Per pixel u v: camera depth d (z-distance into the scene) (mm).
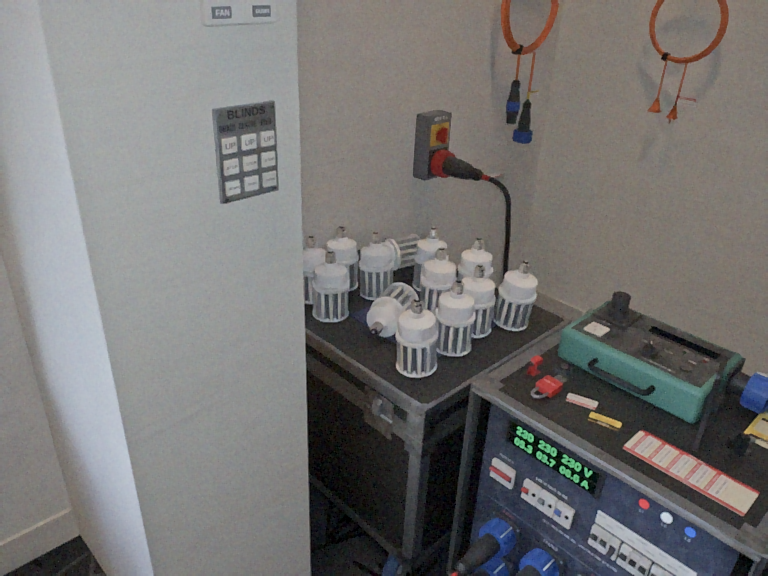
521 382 1270
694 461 1088
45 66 786
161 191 942
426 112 2065
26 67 841
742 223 2165
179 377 1095
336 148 1874
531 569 1253
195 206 991
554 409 1199
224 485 1275
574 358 1316
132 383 1033
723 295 2287
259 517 1391
